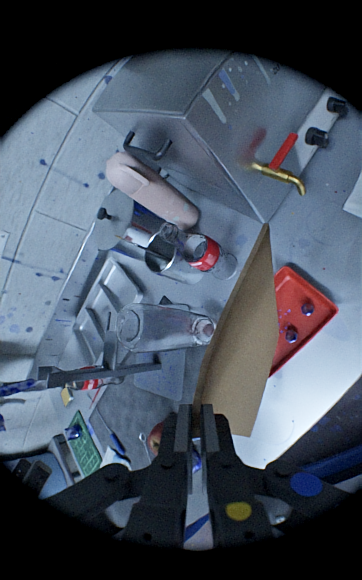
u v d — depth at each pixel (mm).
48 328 629
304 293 323
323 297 280
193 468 356
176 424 101
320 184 330
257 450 329
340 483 712
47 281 571
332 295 303
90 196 518
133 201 422
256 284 169
